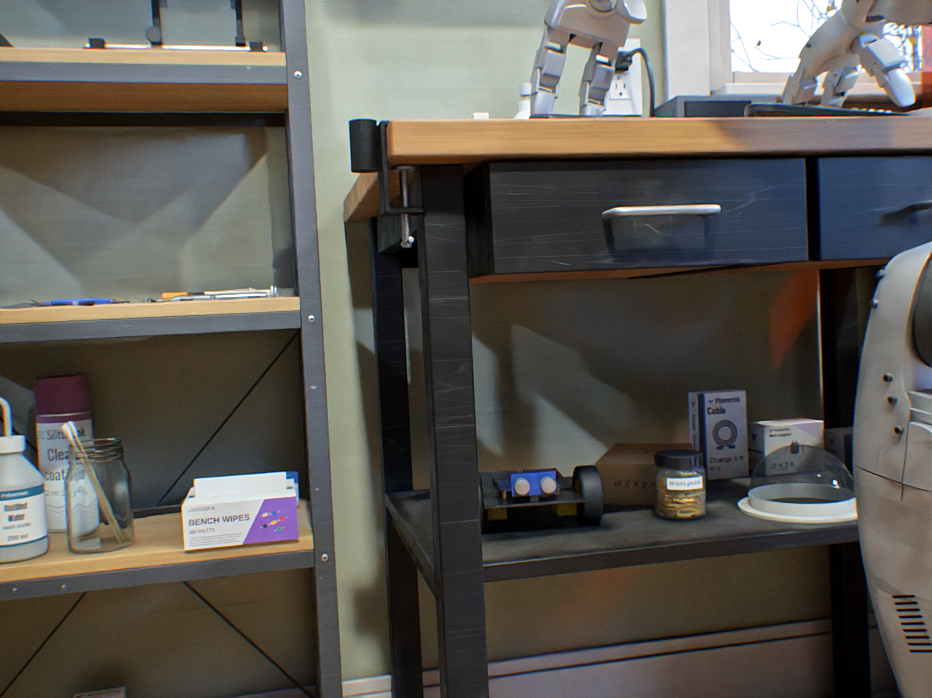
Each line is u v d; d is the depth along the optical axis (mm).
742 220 849
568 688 1391
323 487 1065
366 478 1331
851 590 1411
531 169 804
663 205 832
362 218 1247
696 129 824
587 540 948
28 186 1223
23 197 1222
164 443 1269
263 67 1036
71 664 1252
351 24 1307
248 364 1290
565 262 814
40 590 1003
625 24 937
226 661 1296
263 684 1308
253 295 1059
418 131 770
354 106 1311
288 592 1312
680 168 835
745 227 850
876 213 879
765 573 1473
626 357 1412
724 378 1448
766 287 1459
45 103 1165
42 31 1221
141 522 1186
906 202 885
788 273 1466
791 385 1474
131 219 1251
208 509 1035
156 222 1258
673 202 834
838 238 871
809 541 951
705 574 1451
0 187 1215
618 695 1409
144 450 1264
